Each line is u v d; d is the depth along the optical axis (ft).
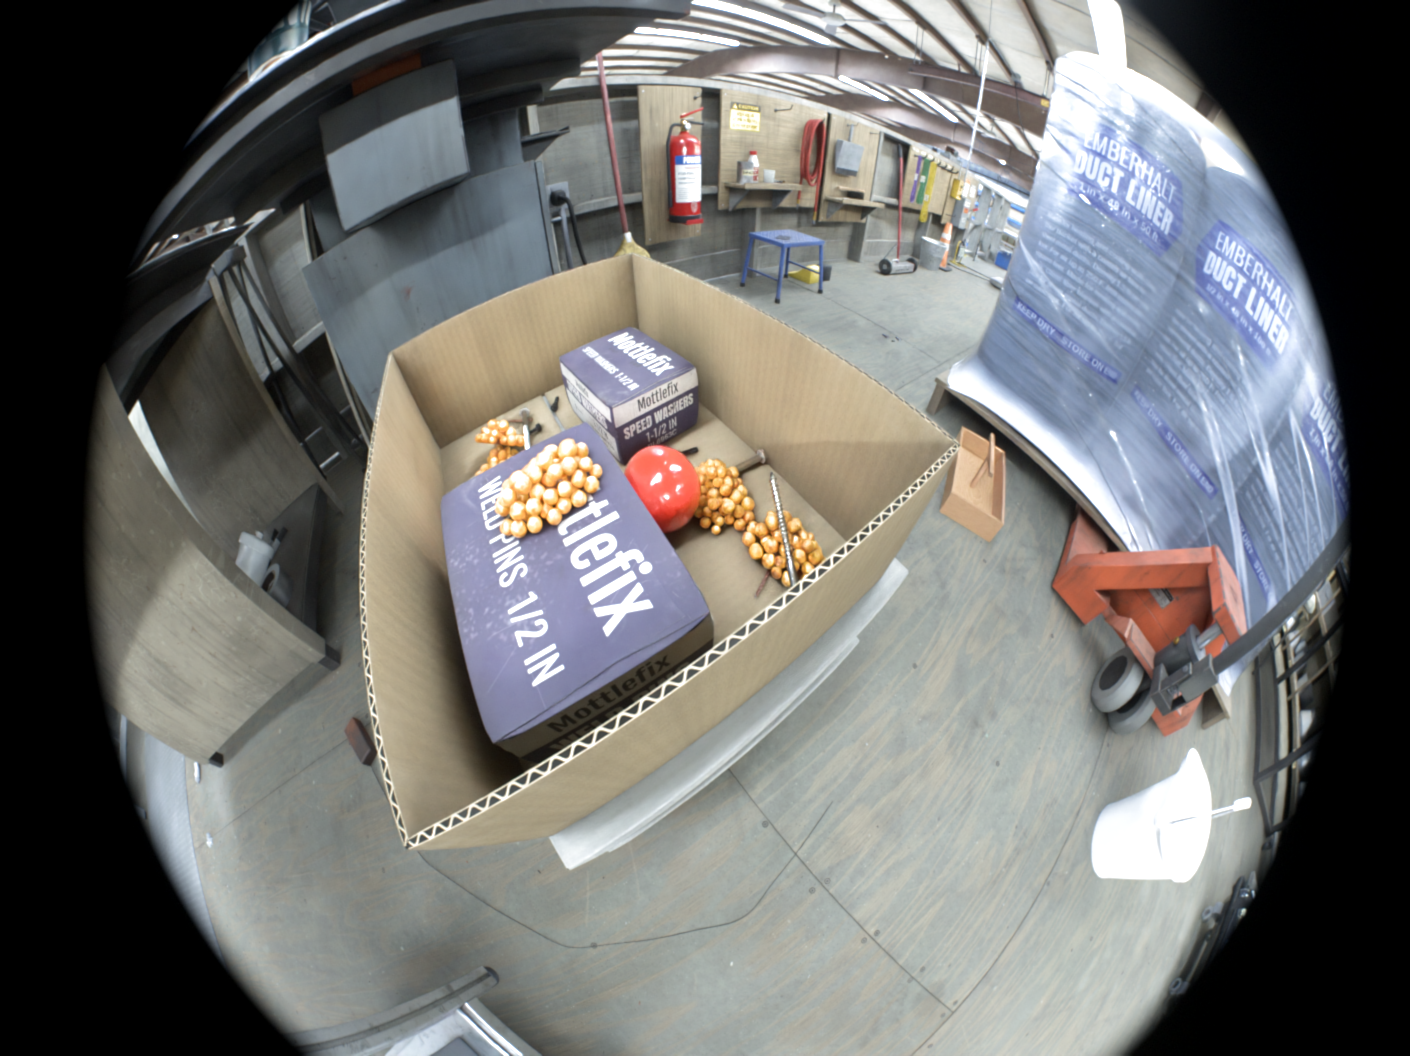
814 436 0.838
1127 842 0.912
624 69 20.961
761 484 1.011
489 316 0.958
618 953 1.259
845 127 4.827
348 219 0.665
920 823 1.679
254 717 1.439
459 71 0.760
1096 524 2.765
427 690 0.409
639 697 0.531
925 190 7.260
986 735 1.952
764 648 0.436
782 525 0.791
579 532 0.562
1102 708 1.735
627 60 18.836
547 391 1.280
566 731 0.458
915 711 2.106
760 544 0.898
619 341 1.095
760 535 0.840
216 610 0.868
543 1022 0.873
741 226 5.913
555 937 1.266
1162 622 1.575
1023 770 1.757
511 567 0.521
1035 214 2.039
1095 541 2.627
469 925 1.186
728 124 3.933
